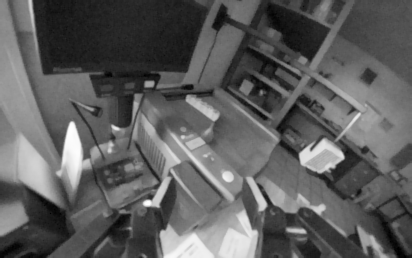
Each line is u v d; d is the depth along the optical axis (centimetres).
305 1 64.0
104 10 8.0
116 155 30.4
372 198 178.5
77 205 19.5
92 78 11.0
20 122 19.2
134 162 29.7
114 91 13.8
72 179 17.6
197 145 23.5
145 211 6.0
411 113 135.0
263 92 117.5
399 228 134.3
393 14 71.3
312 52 120.9
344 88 201.7
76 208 19.0
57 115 27.7
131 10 9.7
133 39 11.6
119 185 24.4
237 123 42.5
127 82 14.3
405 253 108.9
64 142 33.1
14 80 15.3
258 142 38.8
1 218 6.1
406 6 56.4
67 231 14.7
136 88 15.9
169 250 21.8
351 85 192.5
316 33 72.8
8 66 13.6
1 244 5.4
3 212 6.4
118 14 9.1
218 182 19.4
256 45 87.4
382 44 116.2
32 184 10.7
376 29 103.8
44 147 26.8
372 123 181.5
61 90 25.8
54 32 6.2
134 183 26.5
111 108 16.7
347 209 175.4
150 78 16.6
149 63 14.7
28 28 13.8
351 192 181.1
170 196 8.9
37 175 12.7
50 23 5.7
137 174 27.5
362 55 166.9
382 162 178.4
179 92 37.8
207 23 51.1
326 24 55.2
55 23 6.0
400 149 154.5
